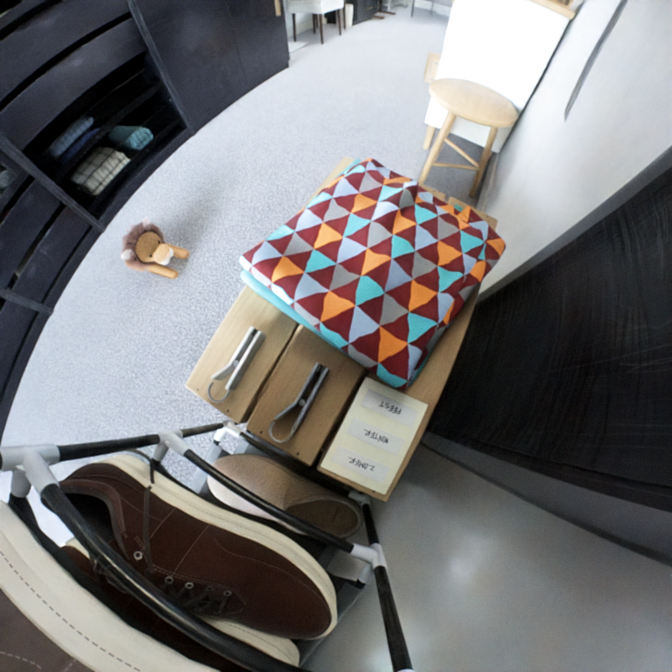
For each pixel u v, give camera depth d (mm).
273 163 1049
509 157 725
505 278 343
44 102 420
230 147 1104
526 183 477
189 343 801
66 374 757
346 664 156
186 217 966
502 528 153
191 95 962
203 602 124
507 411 220
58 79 412
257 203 974
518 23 405
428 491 311
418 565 214
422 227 313
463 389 338
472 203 973
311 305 268
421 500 312
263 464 354
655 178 105
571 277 206
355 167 351
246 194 992
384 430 261
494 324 340
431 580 178
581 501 90
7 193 462
